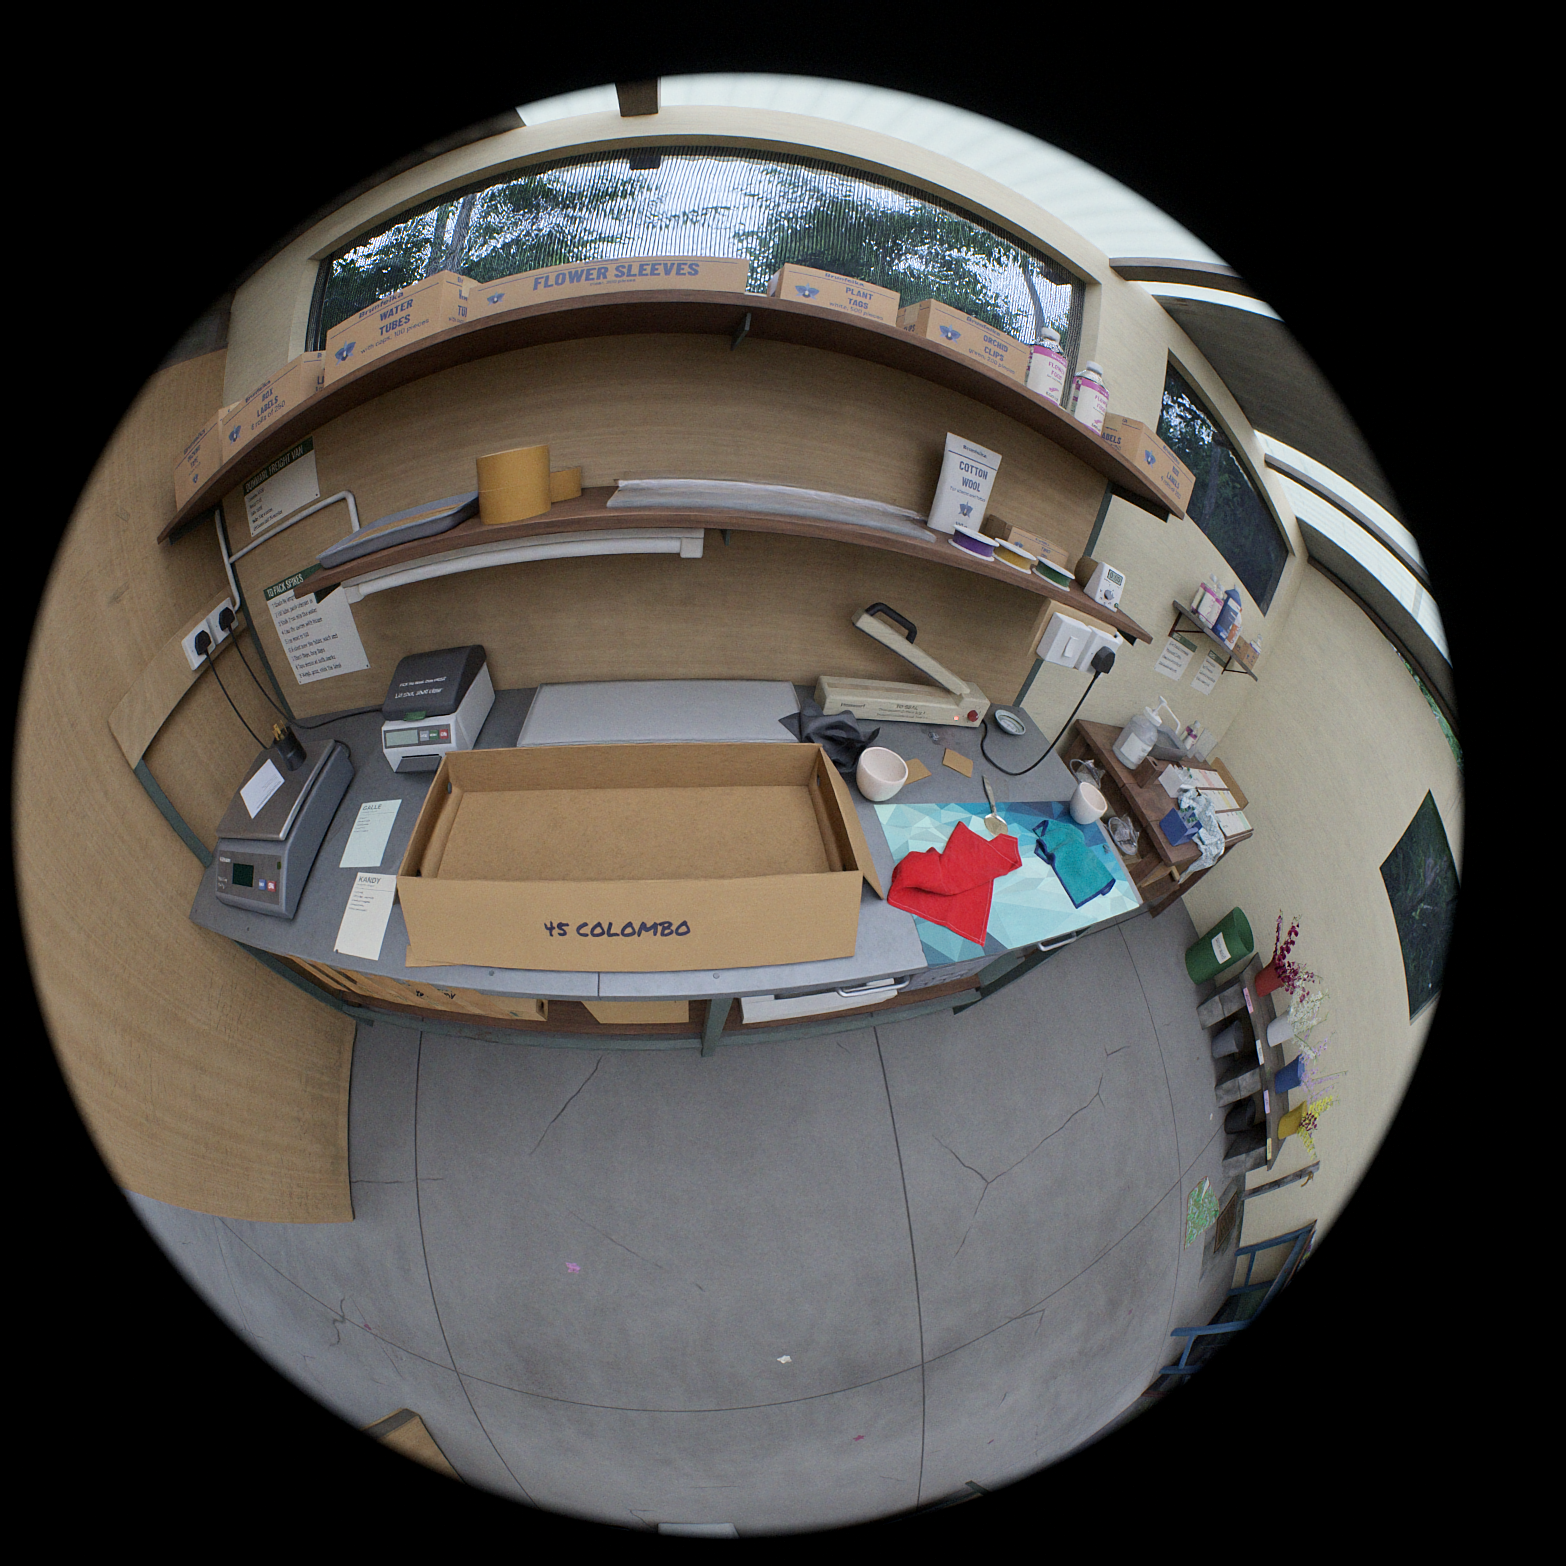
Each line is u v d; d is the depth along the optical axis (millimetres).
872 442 554
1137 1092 998
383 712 618
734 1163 966
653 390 461
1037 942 610
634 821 669
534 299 196
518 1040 970
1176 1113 858
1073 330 285
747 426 530
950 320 256
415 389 328
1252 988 859
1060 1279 496
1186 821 791
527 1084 1038
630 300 229
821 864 651
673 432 527
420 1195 677
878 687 887
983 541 494
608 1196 849
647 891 496
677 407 492
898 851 684
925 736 900
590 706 821
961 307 347
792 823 698
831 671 948
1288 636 693
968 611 835
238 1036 411
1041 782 856
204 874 412
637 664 882
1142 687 1105
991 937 589
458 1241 609
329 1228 394
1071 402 344
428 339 186
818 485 622
